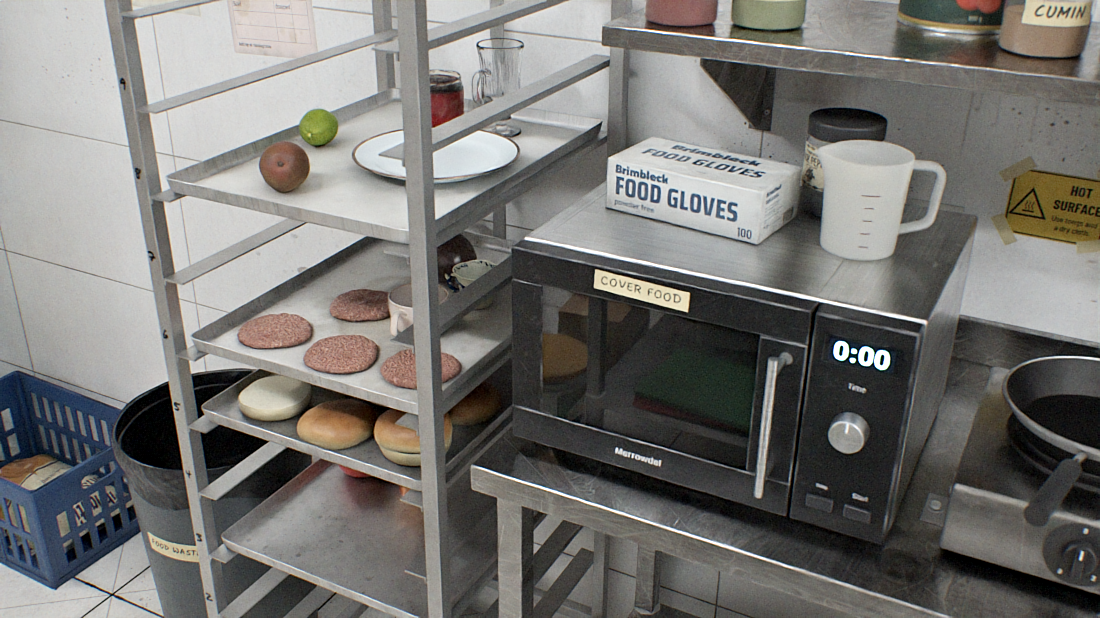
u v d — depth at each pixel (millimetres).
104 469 2961
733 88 1533
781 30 1361
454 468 1579
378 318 1715
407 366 1563
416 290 1346
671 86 1746
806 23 1400
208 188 1476
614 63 1725
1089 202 1519
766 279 1241
